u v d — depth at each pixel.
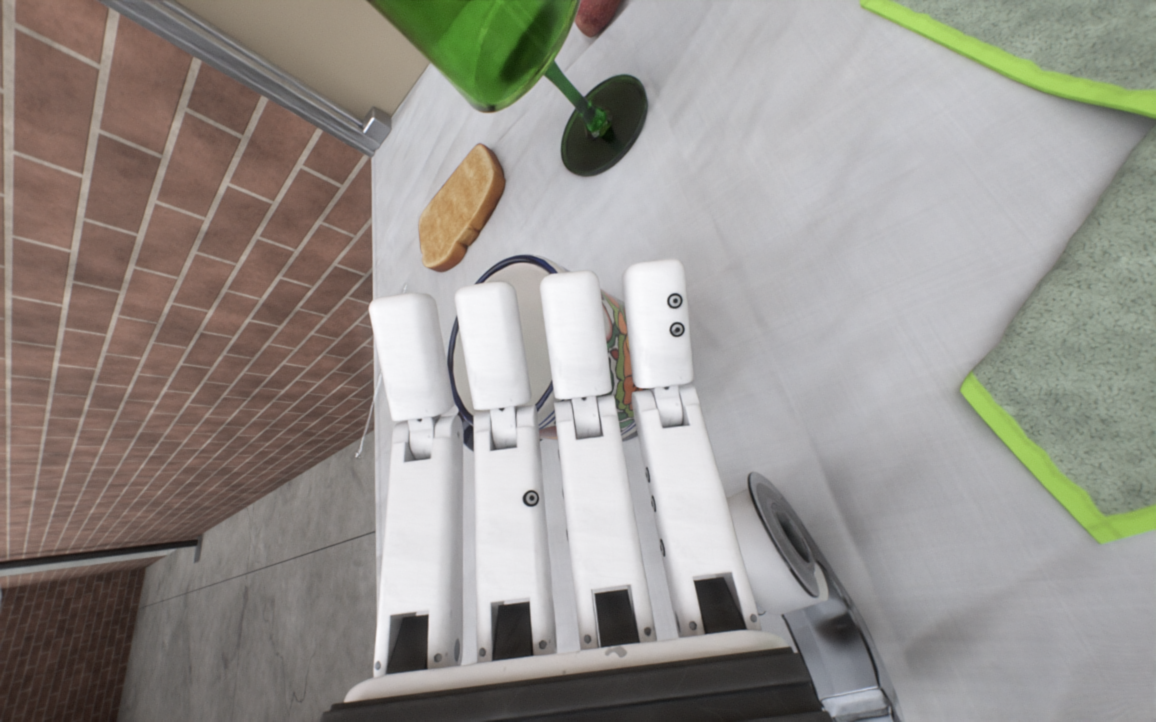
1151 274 0.121
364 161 0.712
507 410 0.096
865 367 0.169
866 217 0.179
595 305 0.090
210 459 1.983
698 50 0.254
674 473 0.086
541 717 0.057
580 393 0.093
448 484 0.090
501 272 0.194
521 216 0.338
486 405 0.093
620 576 0.079
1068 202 0.141
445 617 0.078
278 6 0.441
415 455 0.096
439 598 0.079
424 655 0.076
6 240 0.716
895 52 0.183
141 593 5.341
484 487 0.088
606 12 0.300
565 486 0.088
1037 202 0.146
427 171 0.467
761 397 0.193
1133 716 0.114
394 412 0.093
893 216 0.172
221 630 3.006
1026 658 0.128
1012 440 0.136
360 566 1.902
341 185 0.747
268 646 2.407
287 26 0.458
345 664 1.827
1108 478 0.123
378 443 0.422
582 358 0.091
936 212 0.163
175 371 1.207
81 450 1.590
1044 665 0.126
